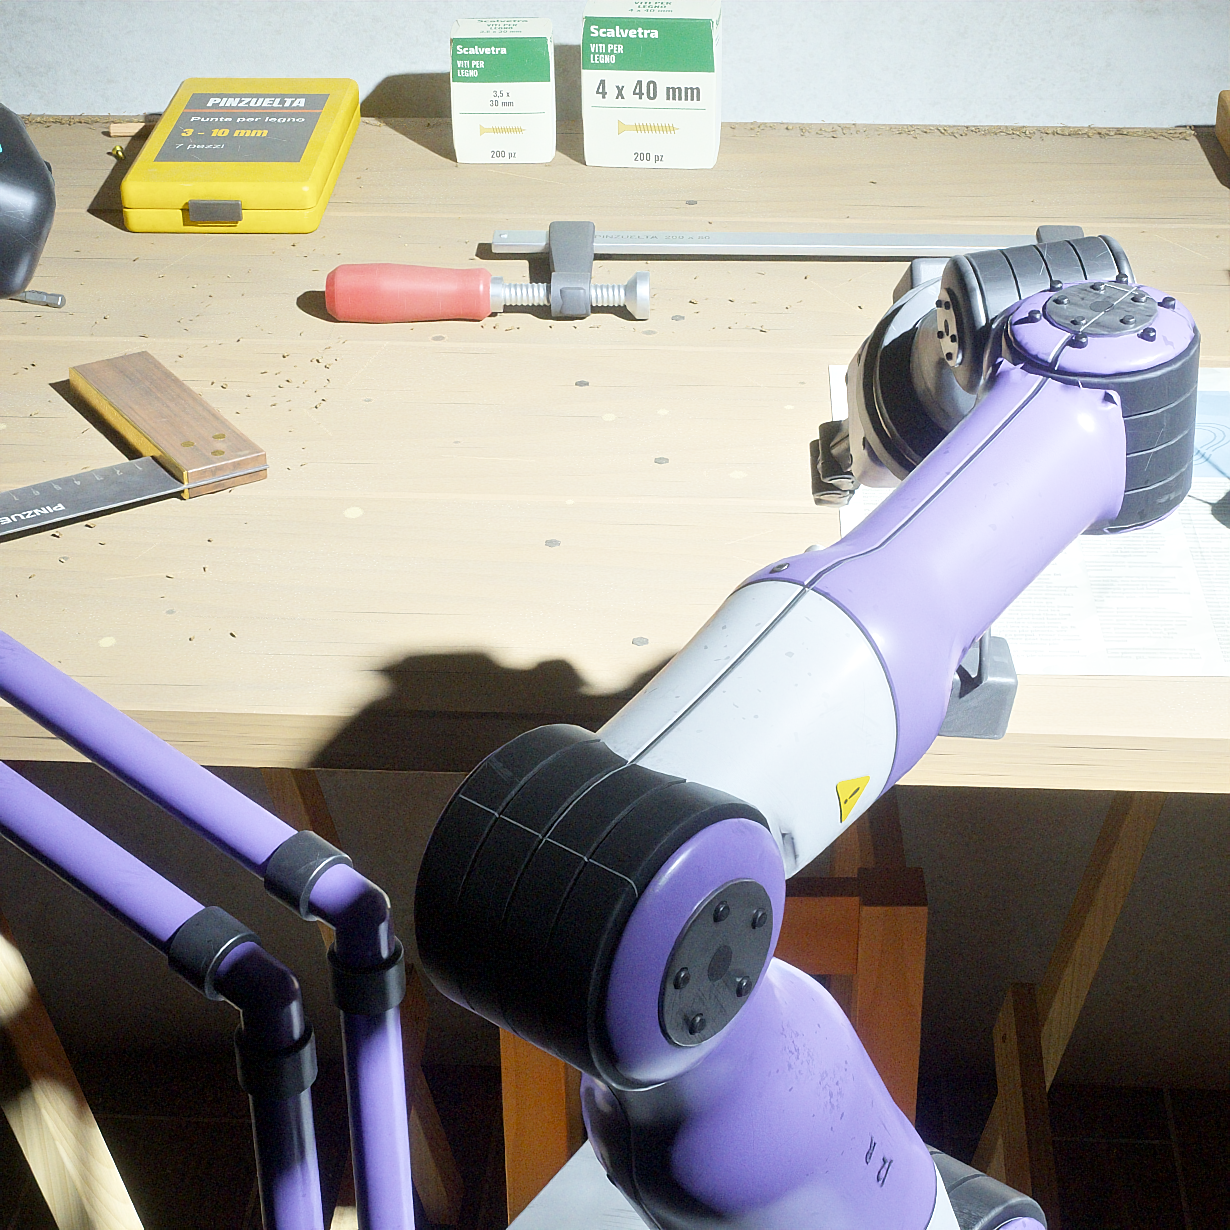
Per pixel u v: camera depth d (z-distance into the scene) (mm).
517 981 523
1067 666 1054
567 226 1429
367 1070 784
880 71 1641
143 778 797
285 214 1463
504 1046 1607
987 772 1027
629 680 1050
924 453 759
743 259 1432
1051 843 1927
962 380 695
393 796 1945
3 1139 2000
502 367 1312
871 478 802
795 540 1151
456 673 1056
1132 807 1689
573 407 1271
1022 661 1058
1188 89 1634
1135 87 1636
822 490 882
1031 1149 1688
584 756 539
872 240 1422
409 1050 1815
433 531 1162
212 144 1511
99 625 1093
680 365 1312
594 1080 586
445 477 1207
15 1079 1241
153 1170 1968
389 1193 809
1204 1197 1930
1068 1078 2041
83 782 1960
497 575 1126
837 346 1330
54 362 1324
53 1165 1267
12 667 826
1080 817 1913
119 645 1078
